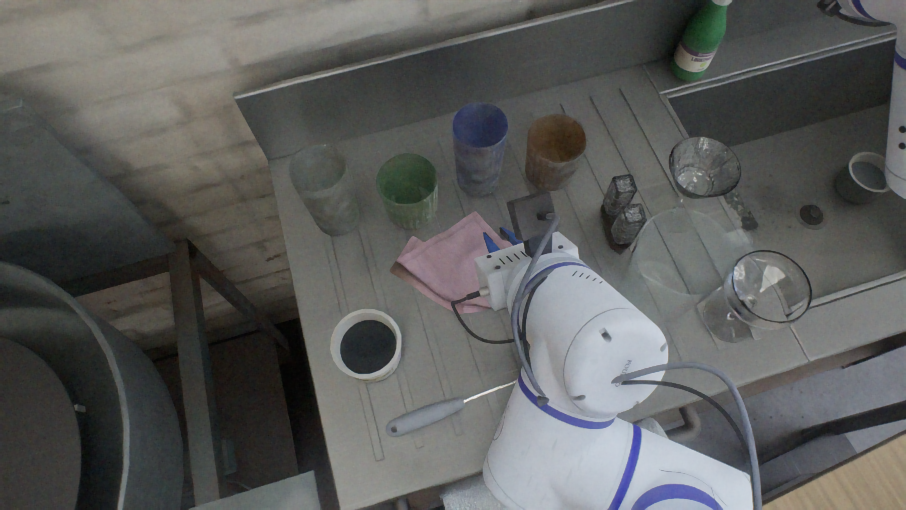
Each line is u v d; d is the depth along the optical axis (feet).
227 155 3.367
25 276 2.862
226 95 2.953
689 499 1.586
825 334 2.715
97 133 2.916
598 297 1.733
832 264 3.739
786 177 4.012
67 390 2.820
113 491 3.010
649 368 1.622
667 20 3.119
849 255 3.762
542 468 1.792
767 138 4.147
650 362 1.675
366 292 2.849
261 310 5.375
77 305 2.768
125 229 3.262
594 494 1.763
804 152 4.092
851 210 3.897
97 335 2.705
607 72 3.380
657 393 2.620
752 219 3.826
